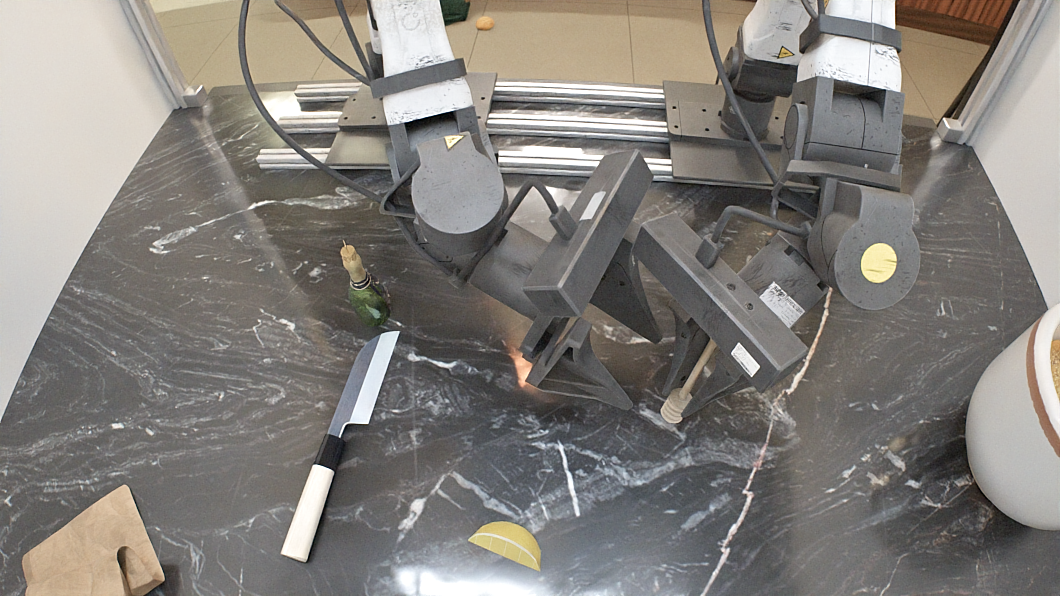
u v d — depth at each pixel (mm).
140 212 697
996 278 605
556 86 782
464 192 351
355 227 666
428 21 385
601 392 448
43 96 554
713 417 522
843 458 491
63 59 577
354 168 722
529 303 416
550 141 745
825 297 596
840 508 463
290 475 494
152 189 723
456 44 2132
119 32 673
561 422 524
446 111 416
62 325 590
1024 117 618
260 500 479
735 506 472
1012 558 413
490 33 2173
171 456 500
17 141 523
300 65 2104
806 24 518
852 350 557
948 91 2000
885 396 525
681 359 440
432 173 352
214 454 503
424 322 589
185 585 427
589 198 361
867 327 572
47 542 429
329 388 546
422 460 505
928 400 519
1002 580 402
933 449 488
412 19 379
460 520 473
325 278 624
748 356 310
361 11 2336
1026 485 366
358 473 497
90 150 656
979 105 689
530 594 435
